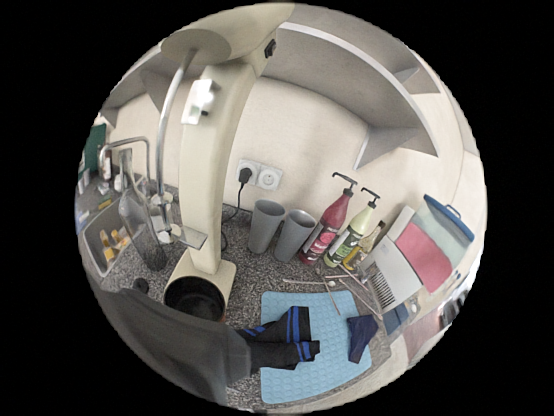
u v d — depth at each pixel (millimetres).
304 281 340
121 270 88
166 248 247
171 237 93
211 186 135
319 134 348
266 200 373
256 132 345
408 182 414
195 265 221
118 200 212
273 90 270
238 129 335
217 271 250
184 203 142
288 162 398
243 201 467
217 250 224
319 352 138
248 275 308
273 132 347
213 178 131
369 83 113
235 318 189
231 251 357
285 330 189
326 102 287
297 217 394
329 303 284
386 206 487
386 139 247
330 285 351
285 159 392
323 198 465
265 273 333
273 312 230
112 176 220
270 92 274
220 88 75
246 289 268
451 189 383
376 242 618
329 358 119
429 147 132
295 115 317
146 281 135
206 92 62
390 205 484
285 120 327
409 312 281
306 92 272
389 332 192
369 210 331
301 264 409
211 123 96
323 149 373
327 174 417
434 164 325
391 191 444
